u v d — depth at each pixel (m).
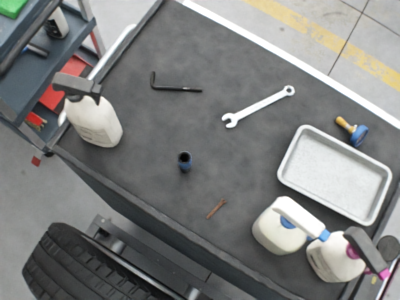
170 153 0.980
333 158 0.973
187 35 1.055
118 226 1.904
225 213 0.948
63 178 1.956
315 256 0.853
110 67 1.022
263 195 0.958
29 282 1.215
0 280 1.835
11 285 1.831
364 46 2.134
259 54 1.043
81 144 0.985
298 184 0.957
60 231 1.273
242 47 1.047
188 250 1.312
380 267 0.658
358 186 0.957
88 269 1.153
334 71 2.095
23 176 1.957
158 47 1.046
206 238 0.934
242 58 1.040
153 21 1.065
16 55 1.106
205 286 1.740
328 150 0.977
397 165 0.976
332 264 0.779
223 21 1.111
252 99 1.013
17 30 1.184
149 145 0.985
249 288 1.325
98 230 1.805
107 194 1.185
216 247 0.920
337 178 0.961
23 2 1.217
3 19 1.217
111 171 0.970
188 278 1.748
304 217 0.681
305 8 2.185
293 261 0.922
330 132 0.995
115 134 0.933
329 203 0.918
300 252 0.927
